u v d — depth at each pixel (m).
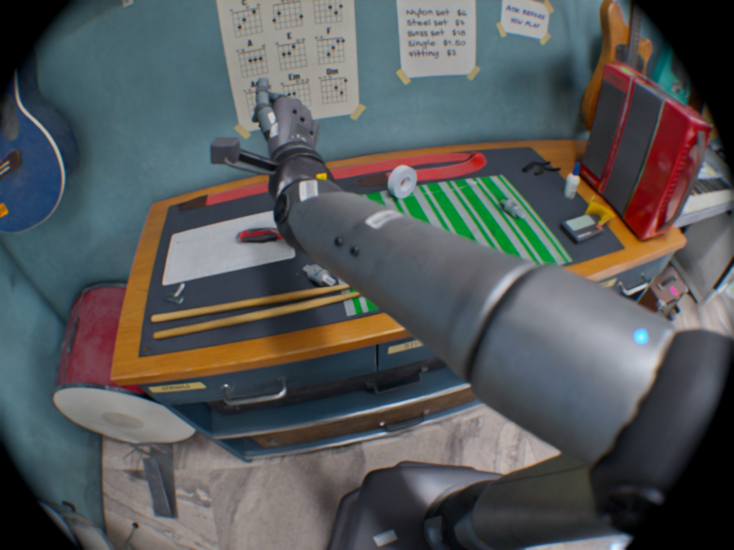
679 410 0.069
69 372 0.780
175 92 0.687
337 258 0.258
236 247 0.719
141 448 1.142
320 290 0.615
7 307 0.761
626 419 0.088
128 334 0.588
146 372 0.533
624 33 0.589
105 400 0.823
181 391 0.596
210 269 0.681
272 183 0.355
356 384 0.900
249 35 0.636
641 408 0.086
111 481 1.014
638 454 0.077
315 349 0.560
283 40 0.665
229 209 0.814
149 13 0.515
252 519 0.976
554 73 0.819
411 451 1.139
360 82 0.786
